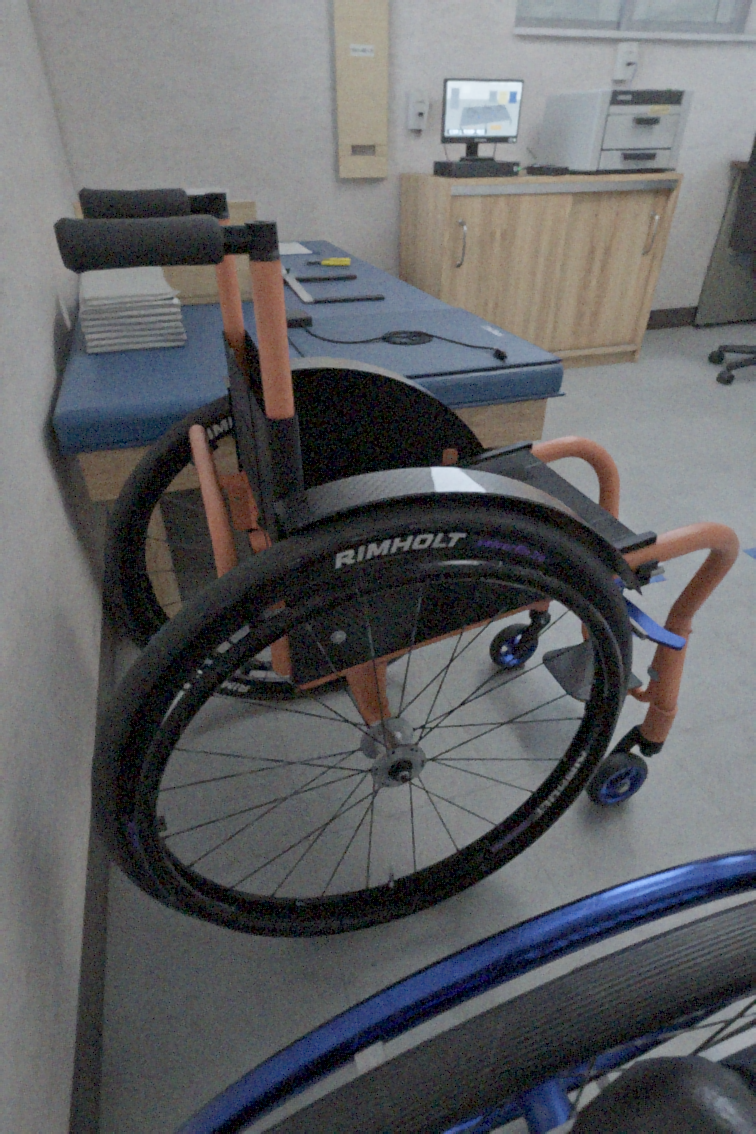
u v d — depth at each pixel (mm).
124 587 885
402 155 2538
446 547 541
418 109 2437
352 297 1604
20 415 860
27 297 1064
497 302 2508
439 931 808
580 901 287
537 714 1111
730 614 1349
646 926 816
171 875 603
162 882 599
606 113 2261
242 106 2294
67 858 704
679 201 3017
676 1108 127
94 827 837
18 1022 507
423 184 2384
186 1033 719
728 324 3438
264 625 491
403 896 816
